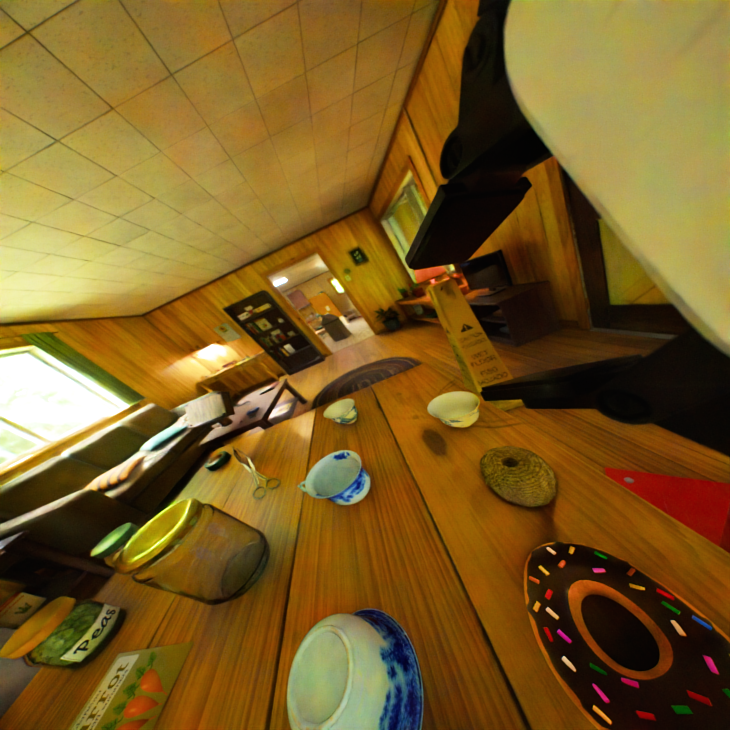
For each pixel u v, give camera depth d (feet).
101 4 2.394
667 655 0.409
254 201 7.029
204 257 9.275
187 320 13.281
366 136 6.374
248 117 4.311
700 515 2.011
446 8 3.830
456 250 0.333
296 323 14.047
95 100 3.111
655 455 2.585
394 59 4.476
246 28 3.078
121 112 3.371
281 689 0.625
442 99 4.886
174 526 0.813
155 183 4.823
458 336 3.687
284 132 5.014
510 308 5.568
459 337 3.695
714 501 2.053
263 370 15.182
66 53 2.608
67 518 4.338
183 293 12.434
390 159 7.743
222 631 0.815
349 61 4.124
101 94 3.080
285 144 5.360
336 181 8.037
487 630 0.571
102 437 6.995
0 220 4.134
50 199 4.164
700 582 0.508
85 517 4.409
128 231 5.871
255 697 0.632
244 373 15.129
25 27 2.327
